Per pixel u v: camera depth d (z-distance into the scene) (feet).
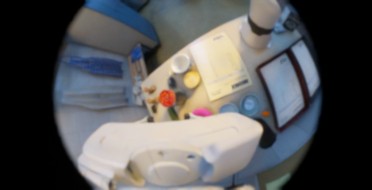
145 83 1.847
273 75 0.821
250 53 1.011
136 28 2.949
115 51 3.270
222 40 1.164
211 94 1.247
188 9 4.127
